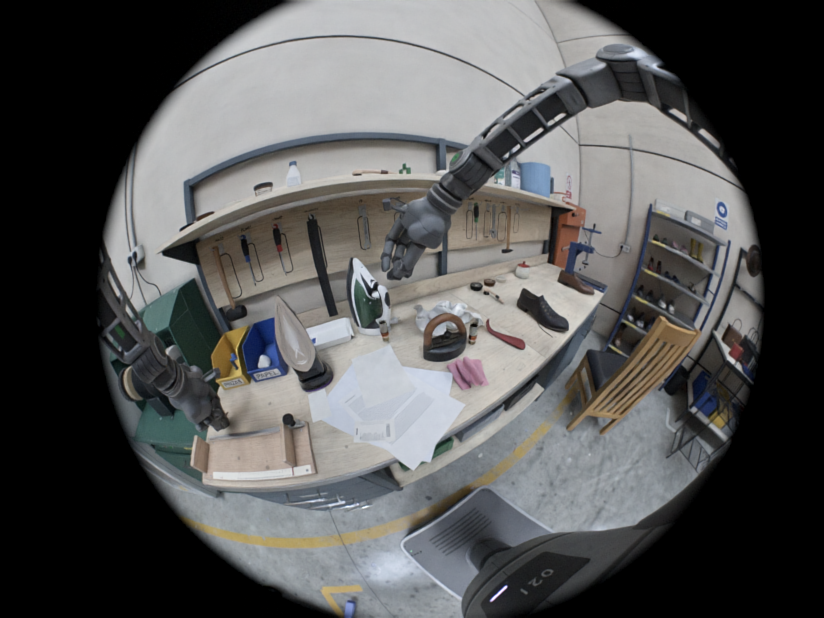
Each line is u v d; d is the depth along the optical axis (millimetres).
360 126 517
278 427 301
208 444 150
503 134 240
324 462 270
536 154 1023
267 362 491
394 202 710
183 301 275
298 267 618
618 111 550
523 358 561
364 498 521
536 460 795
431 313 763
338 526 418
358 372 533
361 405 428
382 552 311
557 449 819
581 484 517
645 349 455
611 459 562
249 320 597
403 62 385
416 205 386
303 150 459
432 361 577
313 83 297
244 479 139
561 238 1434
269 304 635
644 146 558
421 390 479
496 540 281
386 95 476
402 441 344
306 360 419
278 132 359
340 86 364
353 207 637
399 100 514
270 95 230
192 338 299
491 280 1093
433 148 710
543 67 580
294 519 354
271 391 417
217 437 187
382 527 471
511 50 432
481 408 418
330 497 367
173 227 212
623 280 1409
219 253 397
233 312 453
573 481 563
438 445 851
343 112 448
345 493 392
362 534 405
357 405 426
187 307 297
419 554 253
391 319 756
